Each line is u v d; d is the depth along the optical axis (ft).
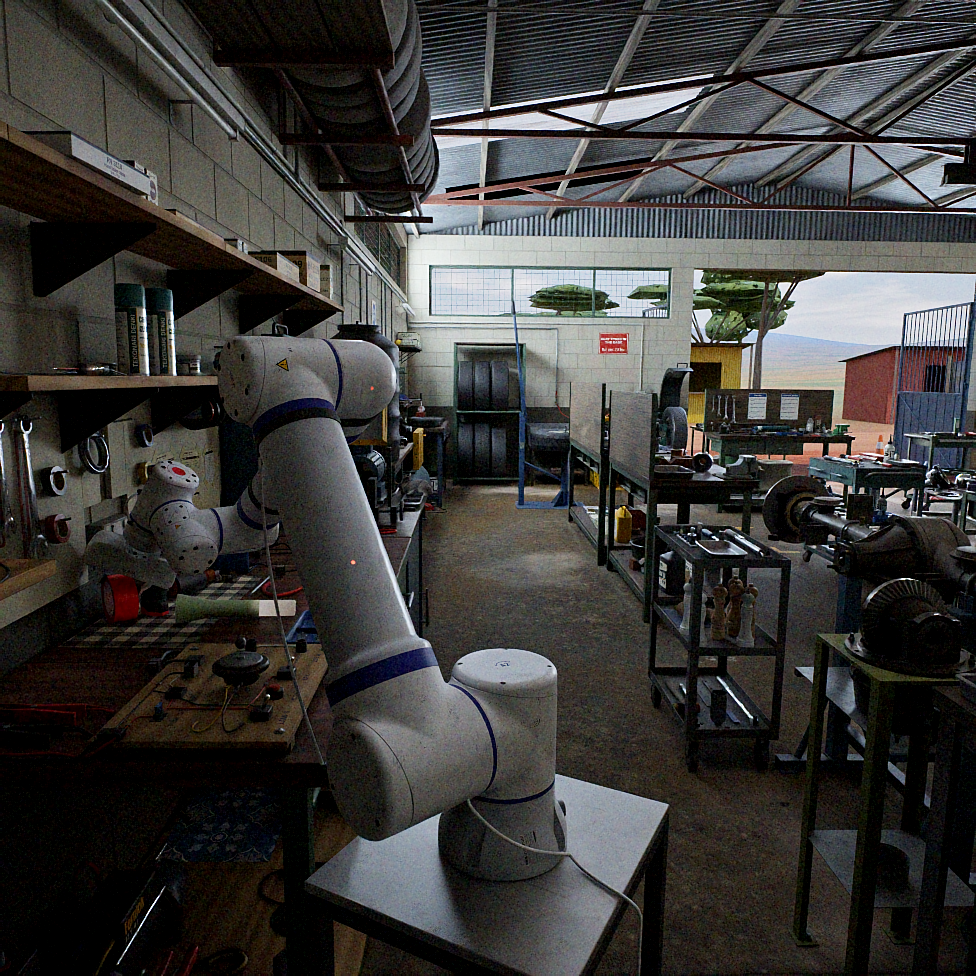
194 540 4.988
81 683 4.600
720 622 9.554
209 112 7.082
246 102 9.743
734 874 7.392
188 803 7.610
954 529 7.406
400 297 29.693
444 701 3.312
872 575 7.516
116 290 5.402
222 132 8.810
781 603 8.975
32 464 4.923
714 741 10.114
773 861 7.596
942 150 26.525
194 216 7.953
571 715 10.864
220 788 7.886
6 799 4.760
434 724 3.197
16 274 4.837
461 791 3.232
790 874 7.396
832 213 34.433
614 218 34.266
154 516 5.170
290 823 3.728
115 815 6.233
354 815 3.170
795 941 6.486
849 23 17.321
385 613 3.371
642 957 4.230
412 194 15.190
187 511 5.190
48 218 4.873
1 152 3.413
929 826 5.104
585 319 34.633
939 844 4.992
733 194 26.642
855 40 18.504
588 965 3.034
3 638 4.726
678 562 15.002
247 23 7.807
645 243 34.191
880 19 11.984
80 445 5.426
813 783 6.394
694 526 10.879
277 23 7.804
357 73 9.156
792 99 18.914
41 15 5.078
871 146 28.203
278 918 5.985
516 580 18.046
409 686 3.219
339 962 5.560
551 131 18.886
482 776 3.296
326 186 14.308
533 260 34.204
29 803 5.024
